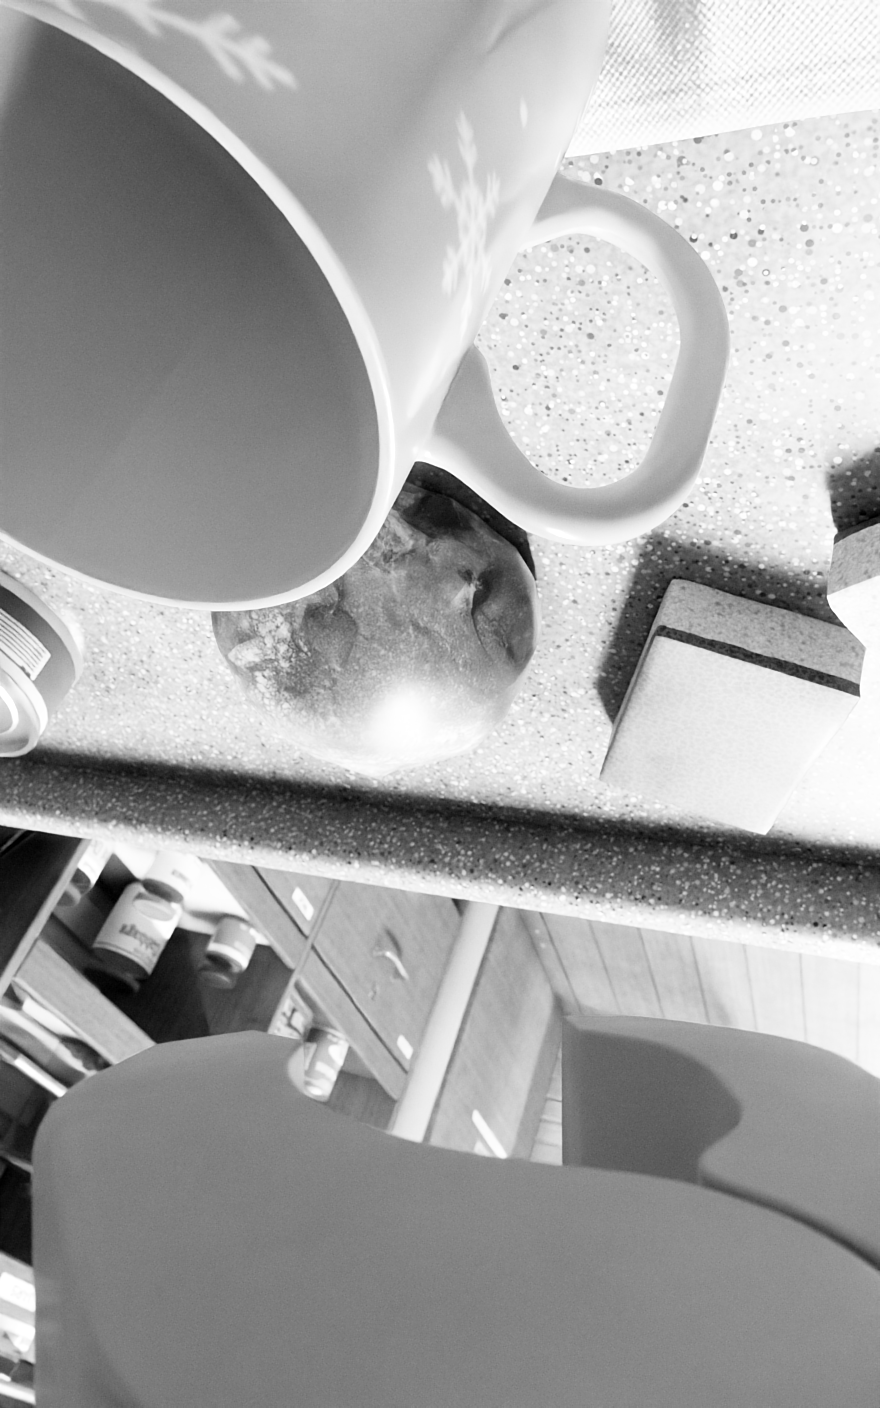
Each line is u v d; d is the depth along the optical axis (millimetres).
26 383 193
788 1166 86
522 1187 83
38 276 198
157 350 212
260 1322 65
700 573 309
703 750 333
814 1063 112
